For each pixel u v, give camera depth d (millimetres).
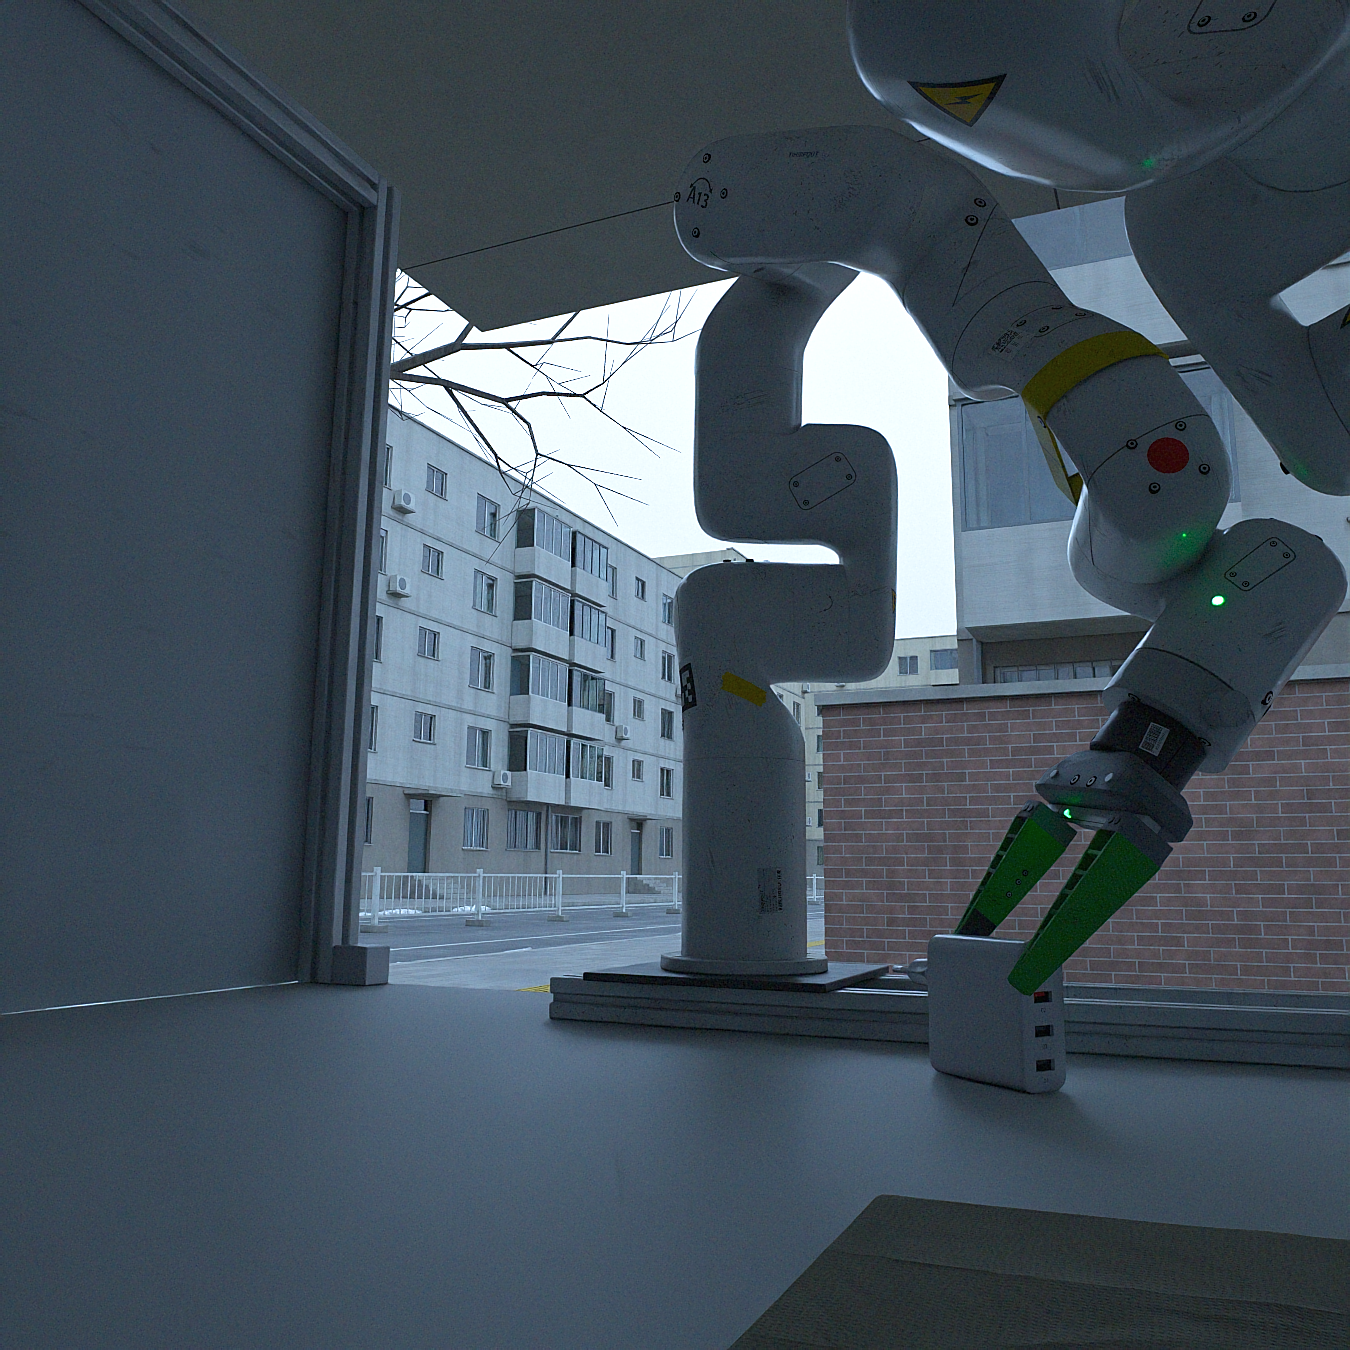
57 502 883
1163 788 575
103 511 925
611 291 4029
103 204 940
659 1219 352
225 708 1032
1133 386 605
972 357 696
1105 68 296
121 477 942
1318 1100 546
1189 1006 677
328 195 1190
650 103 3033
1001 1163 425
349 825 1120
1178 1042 667
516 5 2687
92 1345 250
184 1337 256
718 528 878
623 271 3893
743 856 828
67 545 890
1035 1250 322
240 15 2720
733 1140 459
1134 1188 390
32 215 878
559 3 2680
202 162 1040
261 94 1067
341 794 1102
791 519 864
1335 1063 633
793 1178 402
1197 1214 359
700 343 875
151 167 989
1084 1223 348
